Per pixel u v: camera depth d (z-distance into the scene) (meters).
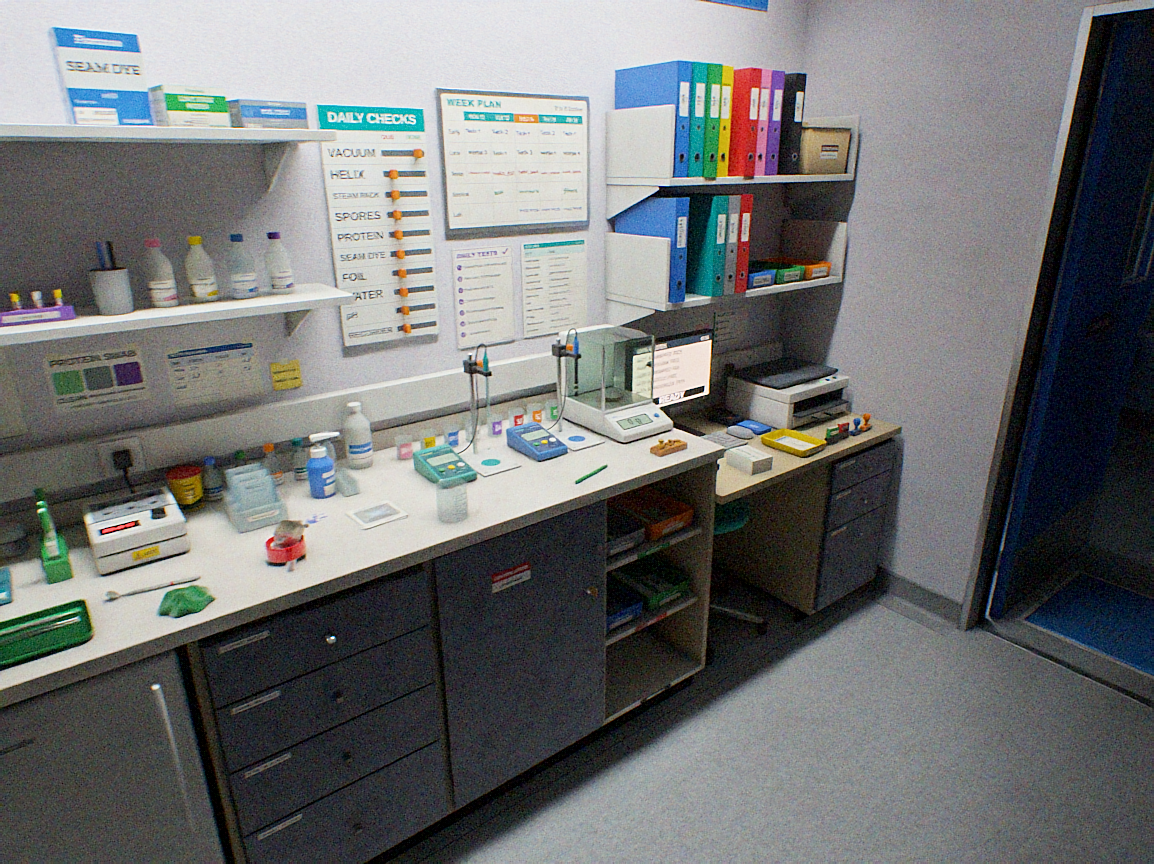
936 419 2.700
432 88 1.968
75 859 1.334
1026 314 2.375
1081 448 2.950
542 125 2.190
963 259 2.502
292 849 1.607
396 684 1.660
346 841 1.693
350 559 1.552
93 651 1.262
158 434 1.745
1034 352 2.465
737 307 2.967
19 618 1.331
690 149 2.194
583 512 1.876
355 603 1.538
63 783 1.286
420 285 2.087
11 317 1.403
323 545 1.610
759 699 2.440
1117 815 1.998
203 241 1.733
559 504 1.809
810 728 2.314
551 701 1.995
